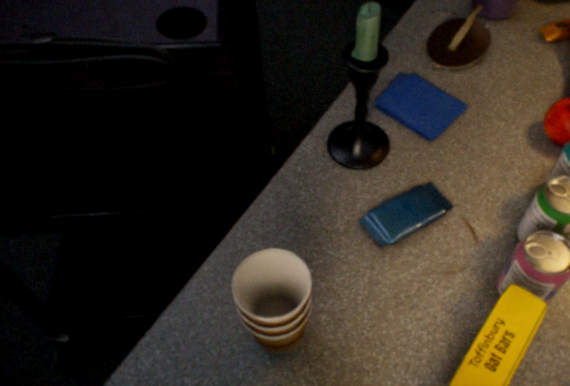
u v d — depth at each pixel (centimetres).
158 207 107.1
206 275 74.1
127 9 80.5
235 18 138.6
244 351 68.7
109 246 157.0
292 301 66.6
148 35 77.7
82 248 156.5
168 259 155.3
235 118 87.1
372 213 78.3
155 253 156.2
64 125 118.5
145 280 151.6
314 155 85.6
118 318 145.0
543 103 92.8
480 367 54.8
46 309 135.6
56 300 148.0
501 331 56.9
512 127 89.8
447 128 89.4
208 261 75.2
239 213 108.9
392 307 72.4
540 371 68.5
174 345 68.9
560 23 100.6
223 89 81.9
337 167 84.5
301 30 237.6
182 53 76.5
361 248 77.0
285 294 66.5
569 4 106.8
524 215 74.5
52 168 112.3
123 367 67.3
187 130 118.7
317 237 77.8
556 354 69.7
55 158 113.7
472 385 53.8
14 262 175.1
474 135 88.7
